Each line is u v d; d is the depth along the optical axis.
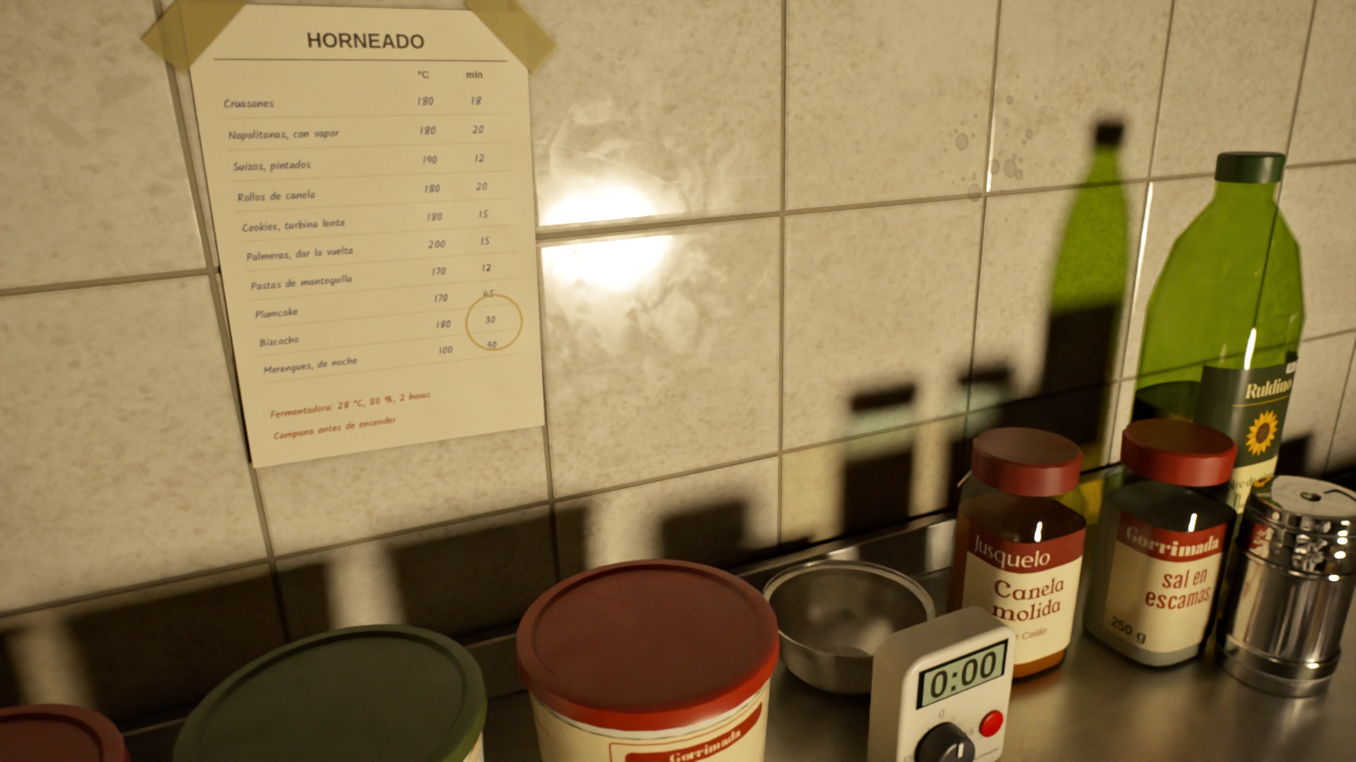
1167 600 0.479
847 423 0.557
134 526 0.407
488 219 0.429
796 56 0.469
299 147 0.386
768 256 0.499
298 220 0.395
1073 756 0.436
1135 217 0.606
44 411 0.378
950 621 0.409
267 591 0.441
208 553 0.424
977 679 0.402
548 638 0.383
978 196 0.547
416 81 0.397
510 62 0.411
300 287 0.404
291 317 0.406
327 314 0.412
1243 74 0.608
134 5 0.349
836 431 0.556
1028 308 0.590
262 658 0.372
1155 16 0.559
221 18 0.360
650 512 0.518
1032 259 0.579
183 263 0.383
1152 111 0.582
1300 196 0.670
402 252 0.417
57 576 0.400
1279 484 0.473
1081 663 0.506
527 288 0.447
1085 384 0.636
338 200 0.399
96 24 0.346
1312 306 0.717
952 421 0.594
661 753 0.343
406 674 0.362
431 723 0.333
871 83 0.492
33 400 0.375
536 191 0.436
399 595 0.471
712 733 0.347
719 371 0.508
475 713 0.335
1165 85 0.581
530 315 0.452
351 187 0.400
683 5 0.437
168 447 0.403
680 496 0.523
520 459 0.475
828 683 0.467
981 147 0.536
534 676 0.356
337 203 0.399
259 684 0.358
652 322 0.482
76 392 0.381
